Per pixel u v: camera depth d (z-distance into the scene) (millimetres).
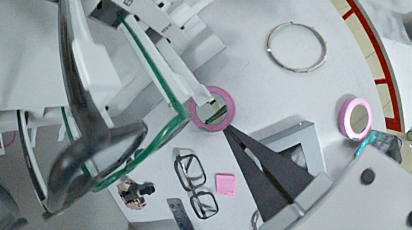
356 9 165
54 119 124
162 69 91
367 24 158
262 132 208
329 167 181
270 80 198
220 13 207
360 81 154
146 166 269
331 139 178
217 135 227
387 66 152
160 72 87
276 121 201
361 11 153
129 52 136
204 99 145
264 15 189
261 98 204
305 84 184
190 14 170
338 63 164
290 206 62
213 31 195
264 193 80
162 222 277
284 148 173
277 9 182
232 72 212
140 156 81
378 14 127
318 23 165
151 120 256
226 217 235
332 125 176
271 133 205
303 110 189
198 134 235
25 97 71
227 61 212
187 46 198
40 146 199
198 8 166
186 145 242
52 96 100
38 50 57
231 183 220
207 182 238
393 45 125
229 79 214
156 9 108
